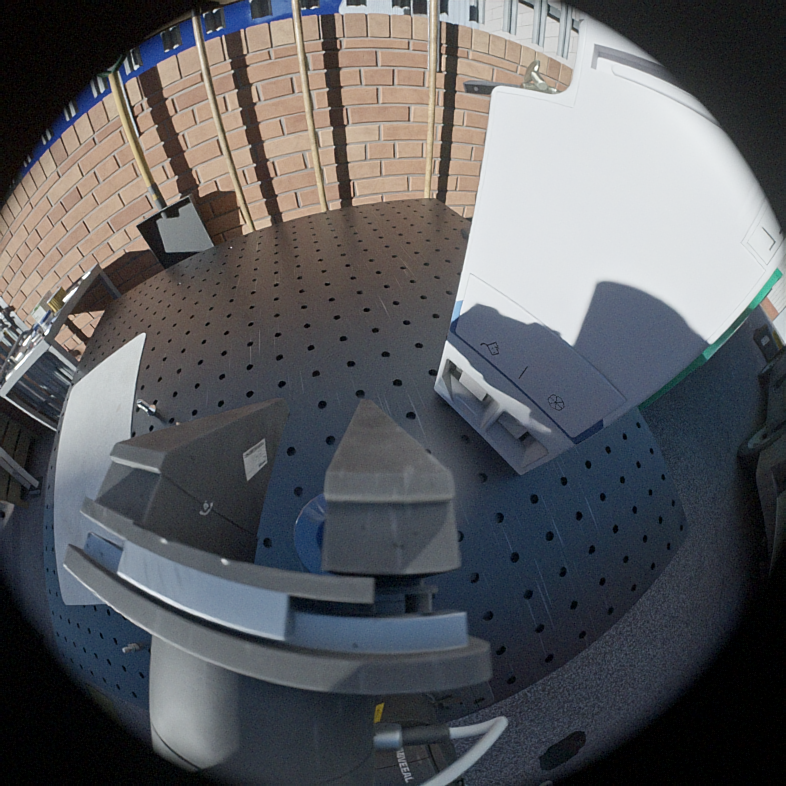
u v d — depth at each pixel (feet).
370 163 2.335
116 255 1.916
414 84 1.482
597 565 0.649
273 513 0.834
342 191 2.585
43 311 1.281
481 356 0.715
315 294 1.443
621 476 0.832
